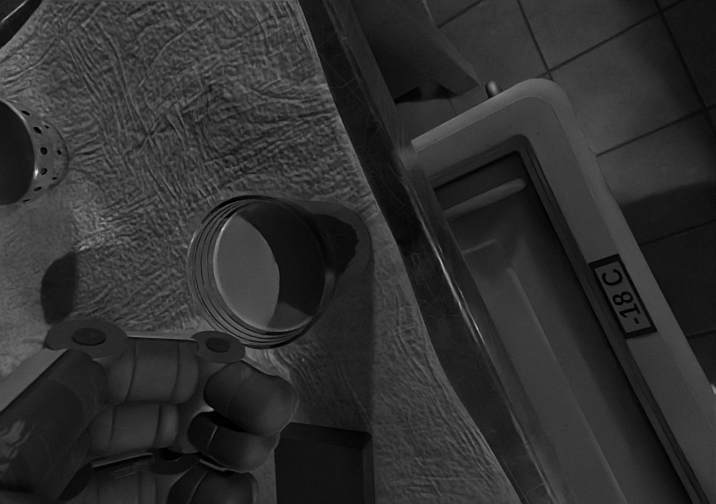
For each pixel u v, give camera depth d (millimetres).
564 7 1104
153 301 404
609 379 506
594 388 512
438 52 783
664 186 1084
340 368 354
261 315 259
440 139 497
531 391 532
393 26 610
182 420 133
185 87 363
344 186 335
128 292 411
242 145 355
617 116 1095
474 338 321
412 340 332
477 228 529
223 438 129
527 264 517
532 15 1127
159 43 365
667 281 1104
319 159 338
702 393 454
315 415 366
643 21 1063
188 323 395
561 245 506
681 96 1054
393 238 330
